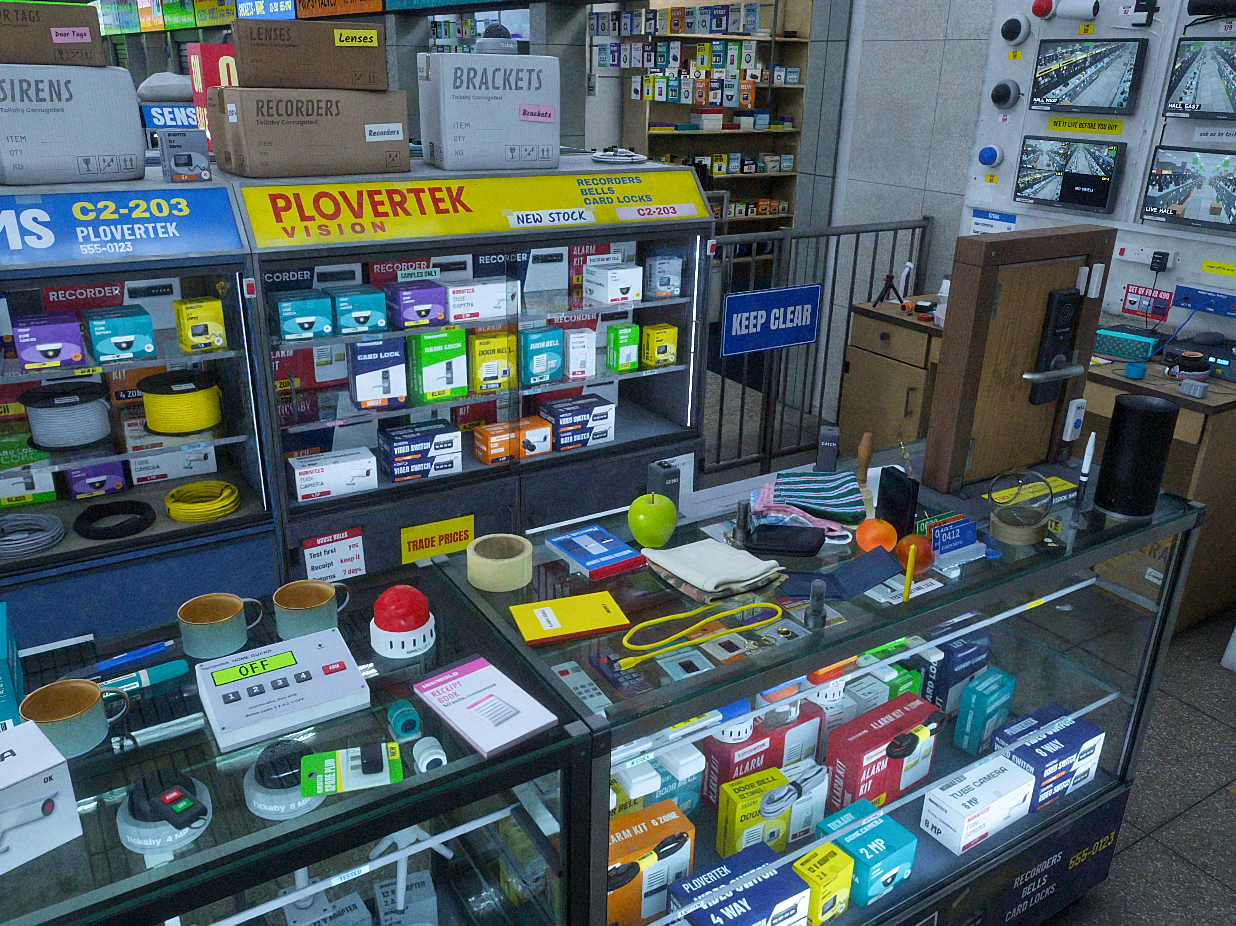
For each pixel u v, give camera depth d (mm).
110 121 2182
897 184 4416
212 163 2658
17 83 2045
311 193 2321
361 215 2357
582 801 1173
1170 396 2931
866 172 4557
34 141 2095
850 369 4036
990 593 1503
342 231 2319
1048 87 3631
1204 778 2541
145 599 2335
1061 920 2102
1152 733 2710
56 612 2237
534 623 1353
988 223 4031
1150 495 1714
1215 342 3203
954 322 1679
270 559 2470
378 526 2574
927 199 4291
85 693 1130
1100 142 3502
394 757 1090
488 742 1106
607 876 1250
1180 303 3345
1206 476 2950
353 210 2353
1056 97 3611
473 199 2514
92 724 1084
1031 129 3795
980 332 1666
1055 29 3643
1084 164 3566
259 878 965
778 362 4032
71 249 2035
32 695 1098
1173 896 2172
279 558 2475
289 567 2488
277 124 2324
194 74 2956
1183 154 3270
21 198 2030
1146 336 3357
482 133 2624
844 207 4712
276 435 2366
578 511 2911
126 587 2302
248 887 962
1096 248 1763
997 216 3989
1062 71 3574
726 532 1639
